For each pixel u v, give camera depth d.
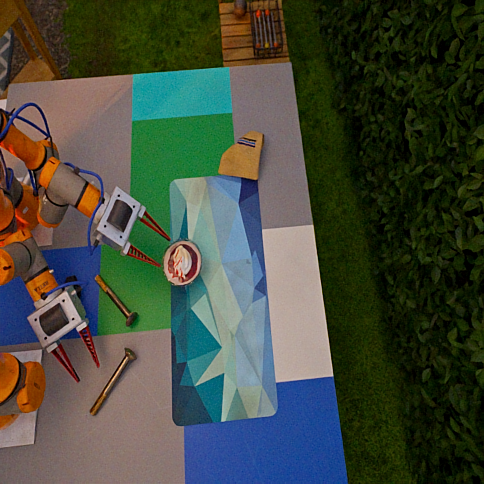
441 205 1.326
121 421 0.949
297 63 2.368
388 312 1.831
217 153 1.187
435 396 1.563
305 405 0.965
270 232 1.108
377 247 1.847
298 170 1.171
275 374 0.987
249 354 1.000
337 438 0.942
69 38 2.412
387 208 1.720
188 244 1.038
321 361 0.998
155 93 1.255
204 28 2.447
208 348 1.004
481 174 1.084
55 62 2.353
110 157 1.180
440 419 1.435
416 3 1.334
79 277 1.062
